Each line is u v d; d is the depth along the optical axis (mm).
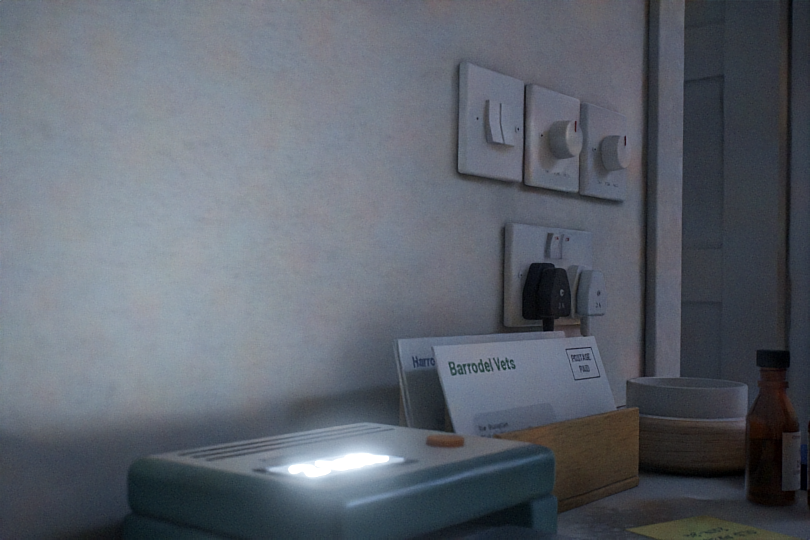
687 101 1953
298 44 629
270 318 610
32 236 482
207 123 569
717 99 1911
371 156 687
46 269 488
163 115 544
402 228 715
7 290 472
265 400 607
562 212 903
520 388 684
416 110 728
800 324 1827
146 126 535
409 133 721
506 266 821
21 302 477
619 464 733
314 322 641
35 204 483
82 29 504
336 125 658
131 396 528
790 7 1858
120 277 522
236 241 587
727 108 1883
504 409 659
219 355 577
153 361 540
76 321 501
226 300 581
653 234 1041
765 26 1837
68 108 497
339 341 661
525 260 835
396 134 709
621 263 1001
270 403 610
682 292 1935
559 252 877
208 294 570
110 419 518
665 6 1052
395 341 636
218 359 577
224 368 580
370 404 687
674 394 813
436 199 748
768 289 1821
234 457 473
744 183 1856
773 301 1814
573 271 886
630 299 1018
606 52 973
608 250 978
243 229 592
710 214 1915
